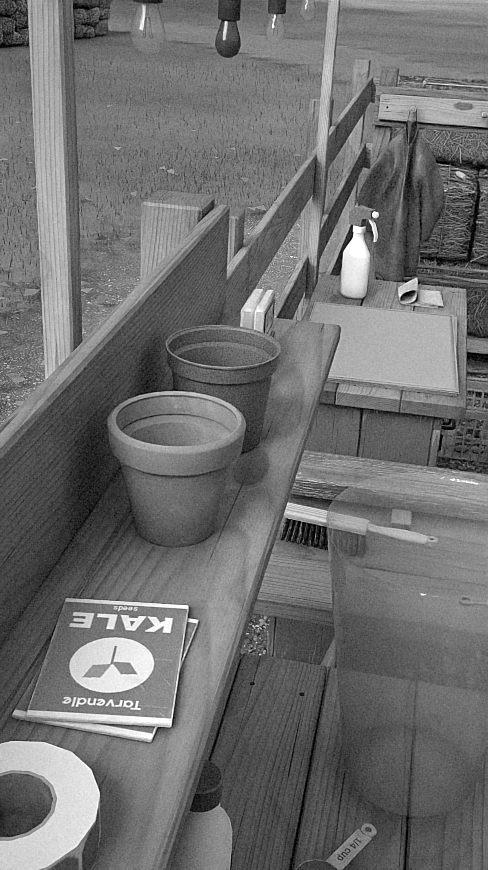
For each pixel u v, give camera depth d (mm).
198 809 924
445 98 3687
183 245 1005
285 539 1965
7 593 630
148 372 899
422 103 3697
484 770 1304
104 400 778
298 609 1784
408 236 3866
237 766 1286
